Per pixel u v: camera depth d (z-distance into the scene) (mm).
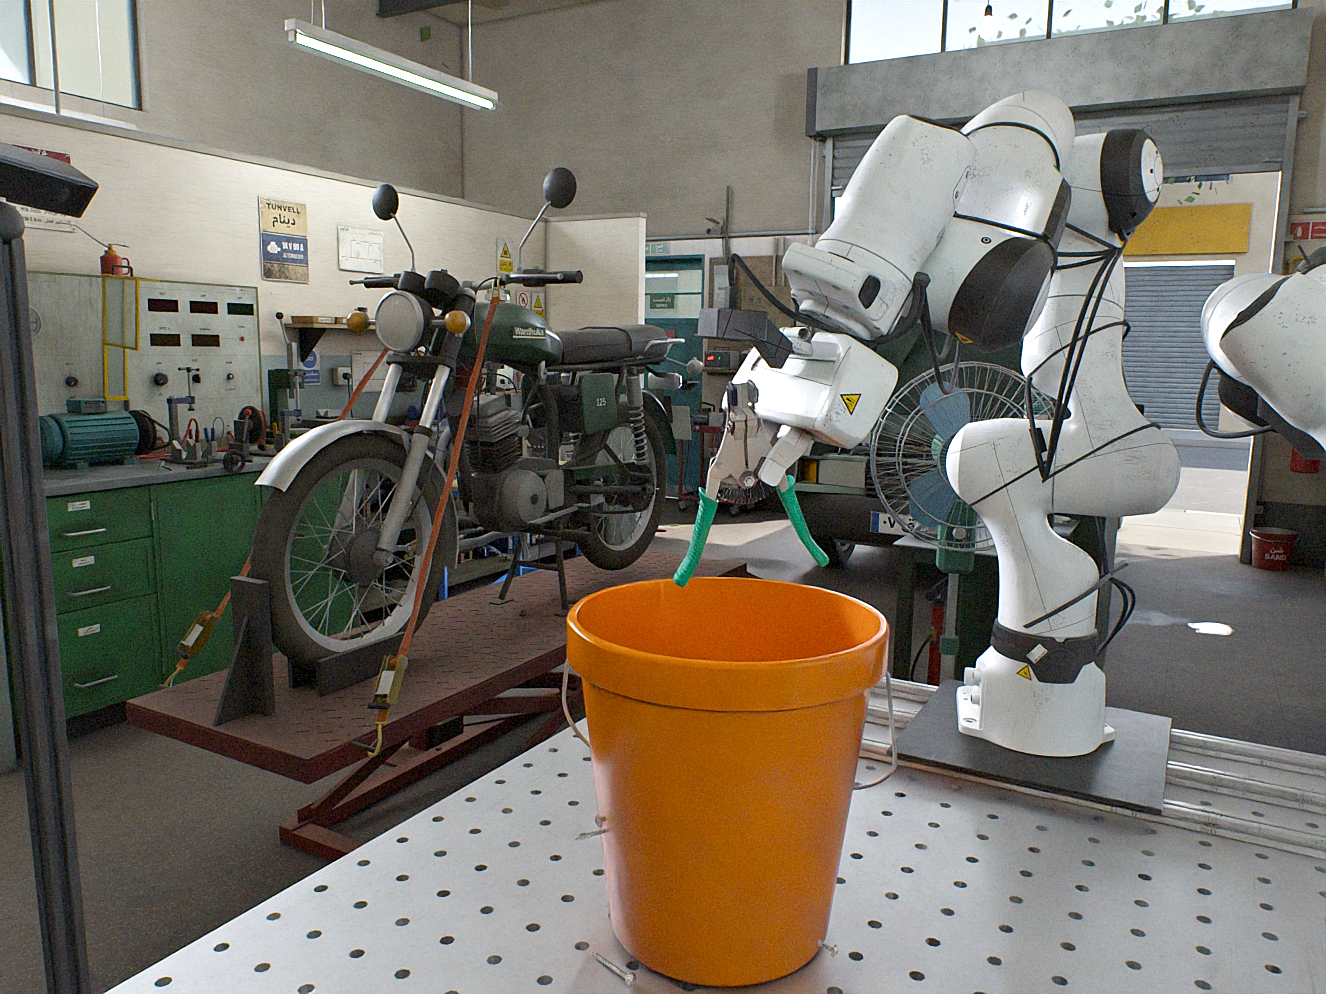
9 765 2919
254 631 2078
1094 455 1070
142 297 3707
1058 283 1132
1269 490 6157
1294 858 947
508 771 1120
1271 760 1159
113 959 2038
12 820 2620
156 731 2127
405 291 2482
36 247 3504
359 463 2304
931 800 1063
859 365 689
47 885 633
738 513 7775
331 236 4684
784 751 691
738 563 3682
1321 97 5763
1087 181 1059
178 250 3994
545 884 885
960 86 6465
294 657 2189
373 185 4878
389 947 787
